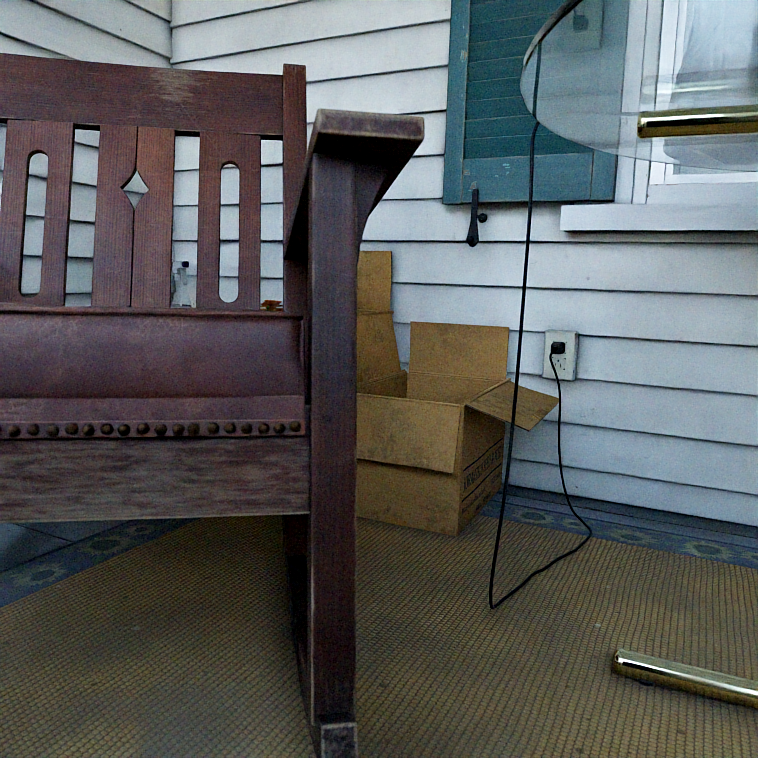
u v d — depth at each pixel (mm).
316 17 1771
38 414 550
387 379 1590
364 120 552
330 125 546
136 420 565
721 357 1427
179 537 1269
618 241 1485
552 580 1135
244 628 948
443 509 1321
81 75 1124
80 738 710
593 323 1536
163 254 1097
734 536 1374
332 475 593
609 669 873
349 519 596
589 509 1522
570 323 1559
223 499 584
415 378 1696
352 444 596
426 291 1725
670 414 1485
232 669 848
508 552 1247
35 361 546
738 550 1287
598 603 1056
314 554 590
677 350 1467
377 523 1377
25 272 1648
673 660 898
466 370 1642
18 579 1071
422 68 1654
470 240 1544
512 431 924
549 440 1621
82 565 1132
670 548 1288
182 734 723
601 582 1132
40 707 758
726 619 1014
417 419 1312
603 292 1526
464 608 1028
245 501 587
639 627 984
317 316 591
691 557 1248
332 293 594
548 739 734
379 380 1554
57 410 552
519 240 1587
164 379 567
